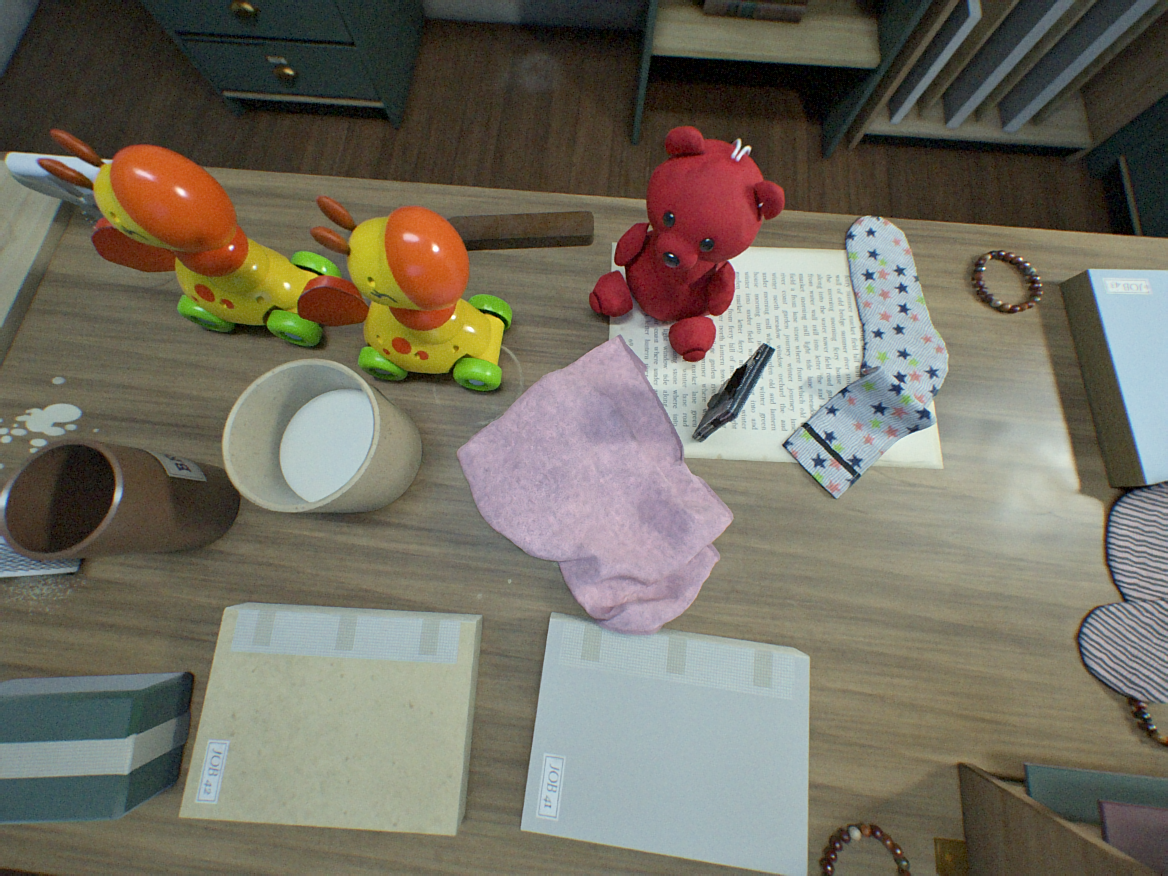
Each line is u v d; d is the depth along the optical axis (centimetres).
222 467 37.4
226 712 30.8
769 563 34.9
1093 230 139.2
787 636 33.7
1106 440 36.3
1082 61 118.4
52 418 38.6
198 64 136.5
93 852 31.0
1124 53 130.9
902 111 136.3
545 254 41.8
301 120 153.8
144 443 38.0
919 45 116.1
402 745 30.2
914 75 130.3
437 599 34.6
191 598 34.9
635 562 33.1
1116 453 35.6
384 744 30.2
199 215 26.7
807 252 41.4
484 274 41.4
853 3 123.2
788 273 40.9
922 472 36.5
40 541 27.4
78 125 154.7
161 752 30.5
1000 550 34.9
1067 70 120.8
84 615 34.7
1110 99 133.5
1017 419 37.4
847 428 37.0
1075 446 36.8
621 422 35.3
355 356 39.6
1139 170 130.1
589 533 33.7
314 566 35.4
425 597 34.7
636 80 155.9
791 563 34.9
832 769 31.6
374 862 30.6
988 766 31.5
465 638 31.7
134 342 40.2
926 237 41.6
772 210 26.7
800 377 38.4
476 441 35.1
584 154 148.8
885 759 31.7
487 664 33.5
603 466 34.7
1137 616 33.2
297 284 36.5
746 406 38.0
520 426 34.5
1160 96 122.2
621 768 29.7
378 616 32.2
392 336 32.7
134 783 28.7
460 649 31.5
